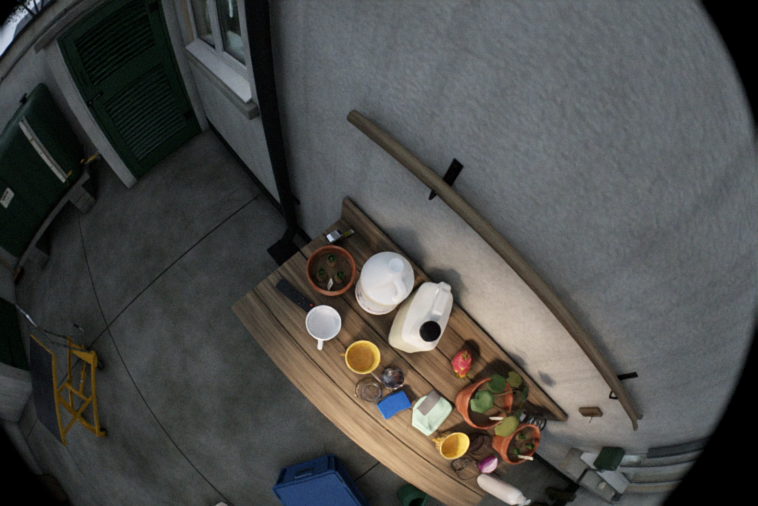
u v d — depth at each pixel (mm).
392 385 836
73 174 1430
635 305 316
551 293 462
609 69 193
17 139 646
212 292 1716
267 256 1876
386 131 632
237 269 1810
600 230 338
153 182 2030
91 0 531
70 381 997
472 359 903
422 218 743
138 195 1958
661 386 258
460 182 556
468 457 722
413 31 394
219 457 1201
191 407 1336
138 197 1949
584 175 320
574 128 293
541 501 1050
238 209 2006
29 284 1281
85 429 905
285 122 1010
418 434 768
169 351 1480
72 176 1428
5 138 502
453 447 733
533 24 240
